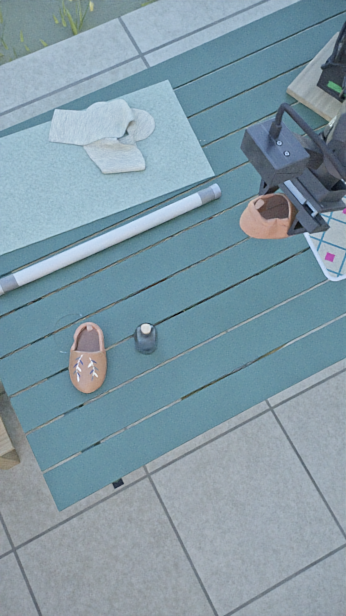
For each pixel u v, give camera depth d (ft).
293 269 3.467
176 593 5.122
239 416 5.567
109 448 3.150
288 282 3.443
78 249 3.398
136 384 3.253
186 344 3.324
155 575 5.160
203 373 3.276
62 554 5.199
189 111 3.770
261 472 5.422
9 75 4.333
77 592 5.114
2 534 5.240
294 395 5.634
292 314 3.386
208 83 3.831
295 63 3.883
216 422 3.199
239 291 3.422
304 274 3.459
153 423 3.192
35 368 3.271
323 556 5.227
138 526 5.272
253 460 5.452
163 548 5.223
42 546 5.215
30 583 5.130
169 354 3.305
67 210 3.547
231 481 5.395
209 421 3.200
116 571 5.165
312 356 3.315
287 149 2.160
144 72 3.848
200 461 5.441
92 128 3.666
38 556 5.192
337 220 3.553
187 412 3.212
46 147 3.668
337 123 2.115
